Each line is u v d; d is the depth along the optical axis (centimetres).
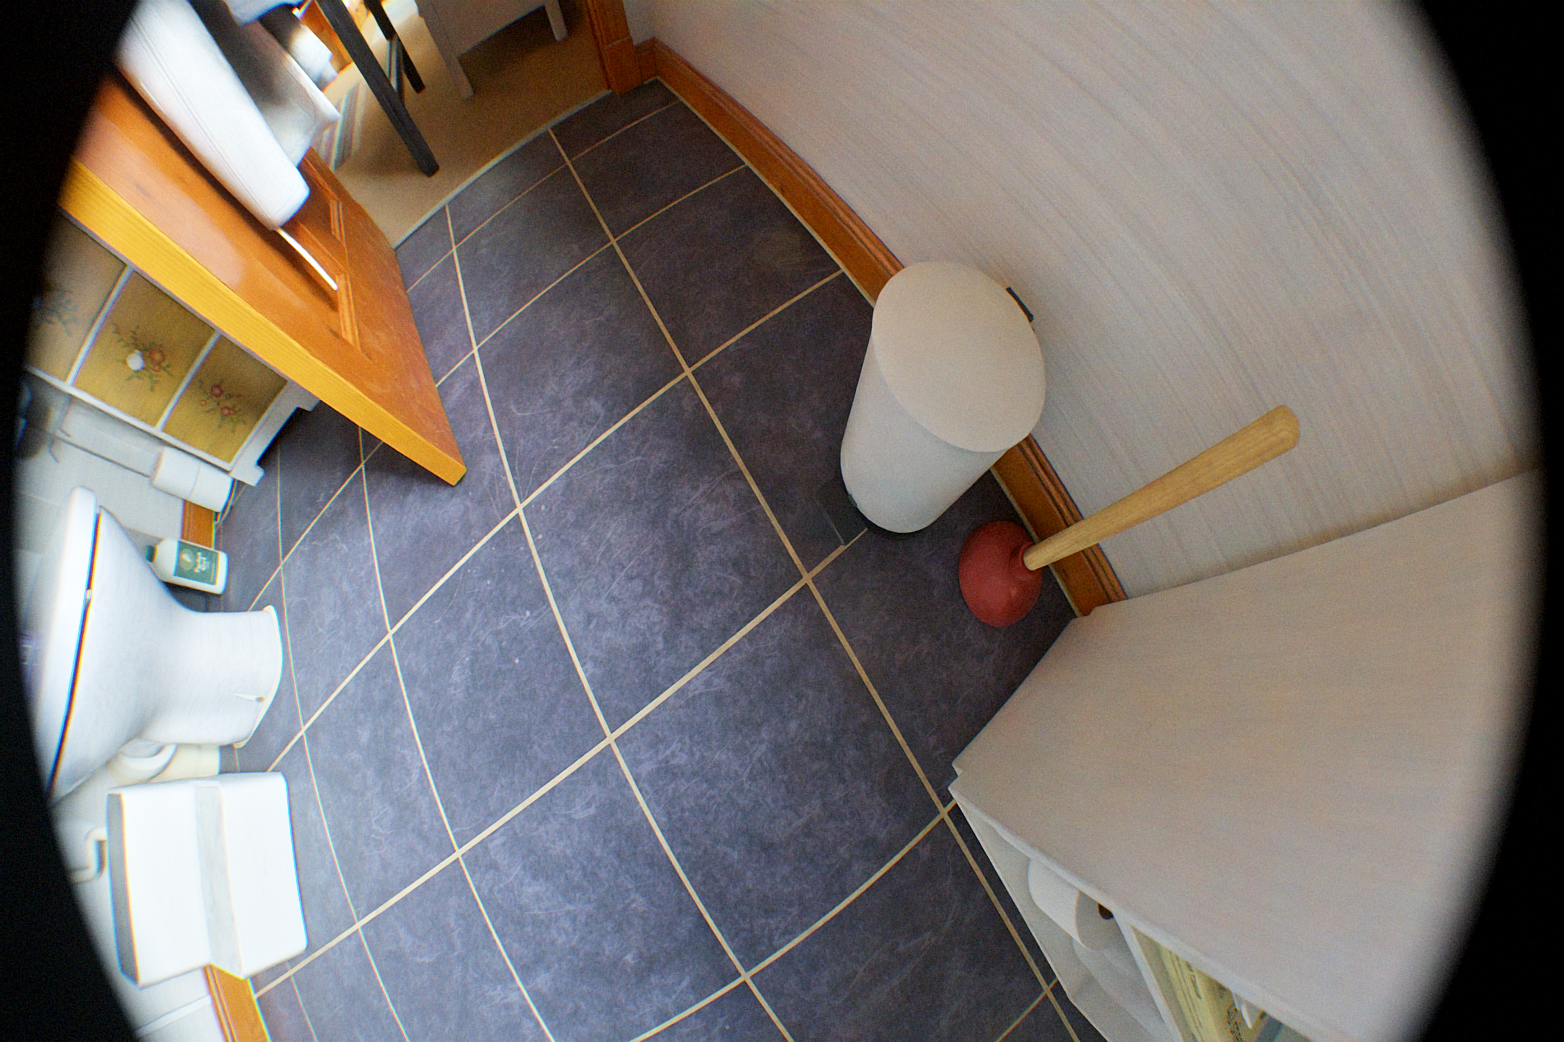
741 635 54.1
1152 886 15.3
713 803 48.7
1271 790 12.4
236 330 20.1
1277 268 16.4
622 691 52.0
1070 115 25.5
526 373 64.0
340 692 50.0
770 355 64.0
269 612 51.9
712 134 79.4
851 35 39.6
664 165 76.8
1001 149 33.5
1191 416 28.4
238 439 51.6
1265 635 19.3
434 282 71.2
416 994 38.2
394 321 56.2
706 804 48.7
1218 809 14.9
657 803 48.6
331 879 41.4
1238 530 27.2
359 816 45.0
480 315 67.9
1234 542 28.0
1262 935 8.4
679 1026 40.6
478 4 74.8
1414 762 5.9
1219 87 14.3
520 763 49.2
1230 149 15.8
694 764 49.9
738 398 62.2
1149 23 15.8
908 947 43.6
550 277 69.4
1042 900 36.2
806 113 55.7
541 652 53.1
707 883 46.1
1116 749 26.6
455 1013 38.2
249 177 19.7
